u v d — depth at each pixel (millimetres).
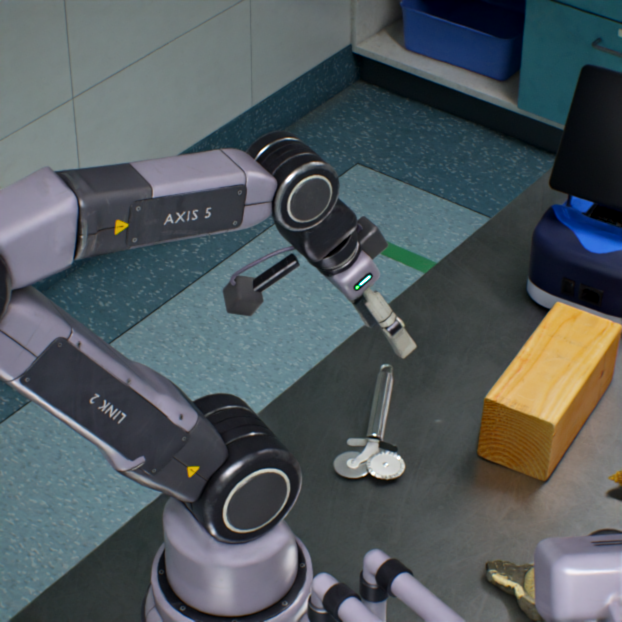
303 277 3723
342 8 4242
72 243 1143
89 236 1148
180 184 1180
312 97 4276
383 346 2078
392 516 1838
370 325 1428
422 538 1811
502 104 4118
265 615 1425
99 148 3656
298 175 1225
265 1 3956
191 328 3576
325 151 4145
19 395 3398
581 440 1938
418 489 1873
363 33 4337
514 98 4118
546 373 1895
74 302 3649
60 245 1139
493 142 4181
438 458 1914
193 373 3455
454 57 4226
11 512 3126
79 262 3742
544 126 4120
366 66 4396
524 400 1857
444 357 2061
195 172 1197
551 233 2103
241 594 1407
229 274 3732
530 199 2342
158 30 3667
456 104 4265
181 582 1421
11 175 3452
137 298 3660
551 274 2099
